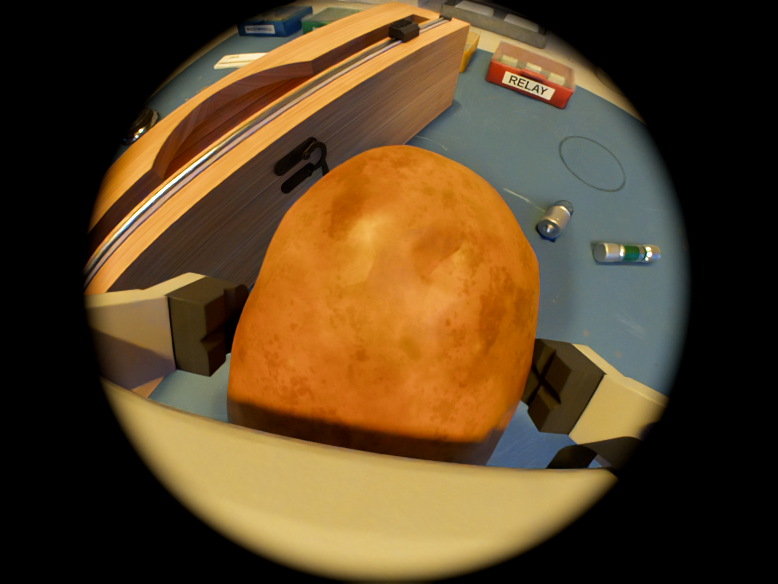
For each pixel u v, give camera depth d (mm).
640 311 159
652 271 170
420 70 156
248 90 134
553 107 235
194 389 134
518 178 196
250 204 119
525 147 209
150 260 92
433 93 188
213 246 115
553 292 162
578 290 163
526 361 55
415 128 202
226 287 57
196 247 108
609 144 220
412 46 141
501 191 190
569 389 52
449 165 53
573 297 161
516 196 189
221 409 131
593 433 51
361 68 130
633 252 161
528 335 53
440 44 153
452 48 166
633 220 187
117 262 85
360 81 125
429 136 209
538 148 210
